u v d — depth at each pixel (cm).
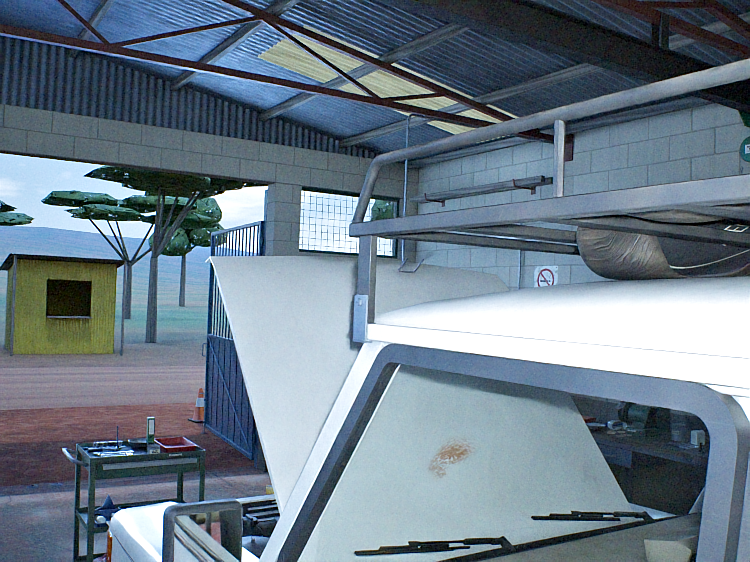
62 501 620.3
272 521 287.4
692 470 541.5
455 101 600.1
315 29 540.1
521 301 103.6
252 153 749.7
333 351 228.4
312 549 184.0
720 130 533.6
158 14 559.7
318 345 228.3
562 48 328.7
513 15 316.0
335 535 188.8
